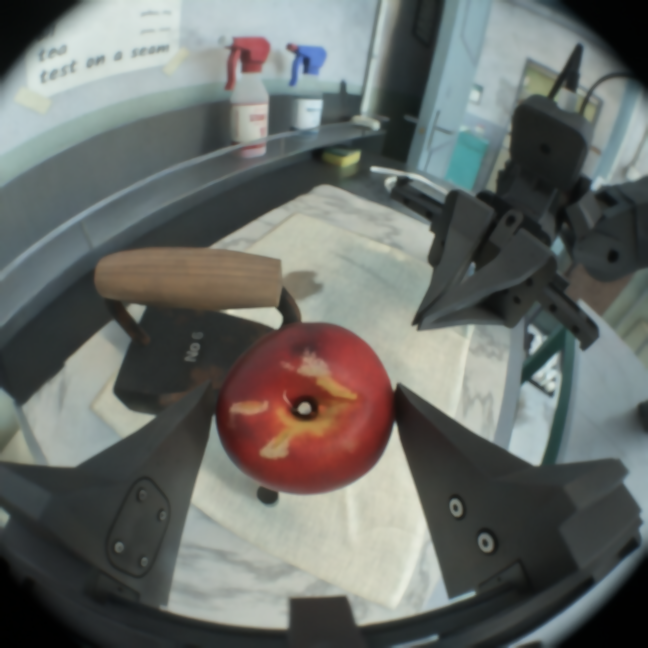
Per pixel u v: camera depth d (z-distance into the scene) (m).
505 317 0.153
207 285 0.131
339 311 0.282
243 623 0.102
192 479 0.077
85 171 0.221
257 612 0.109
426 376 0.243
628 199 0.112
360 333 0.267
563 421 0.240
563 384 0.296
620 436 0.201
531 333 1.608
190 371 0.182
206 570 0.124
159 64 0.219
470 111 2.258
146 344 0.189
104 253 0.307
